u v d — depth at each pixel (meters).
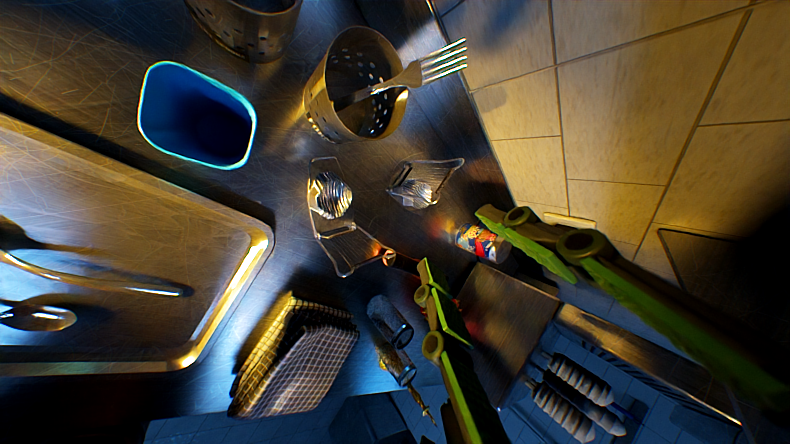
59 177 0.172
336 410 1.900
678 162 0.215
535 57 0.205
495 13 0.192
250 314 0.301
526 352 0.458
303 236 0.310
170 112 0.158
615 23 0.157
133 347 0.234
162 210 0.214
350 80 0.278
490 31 0.207
